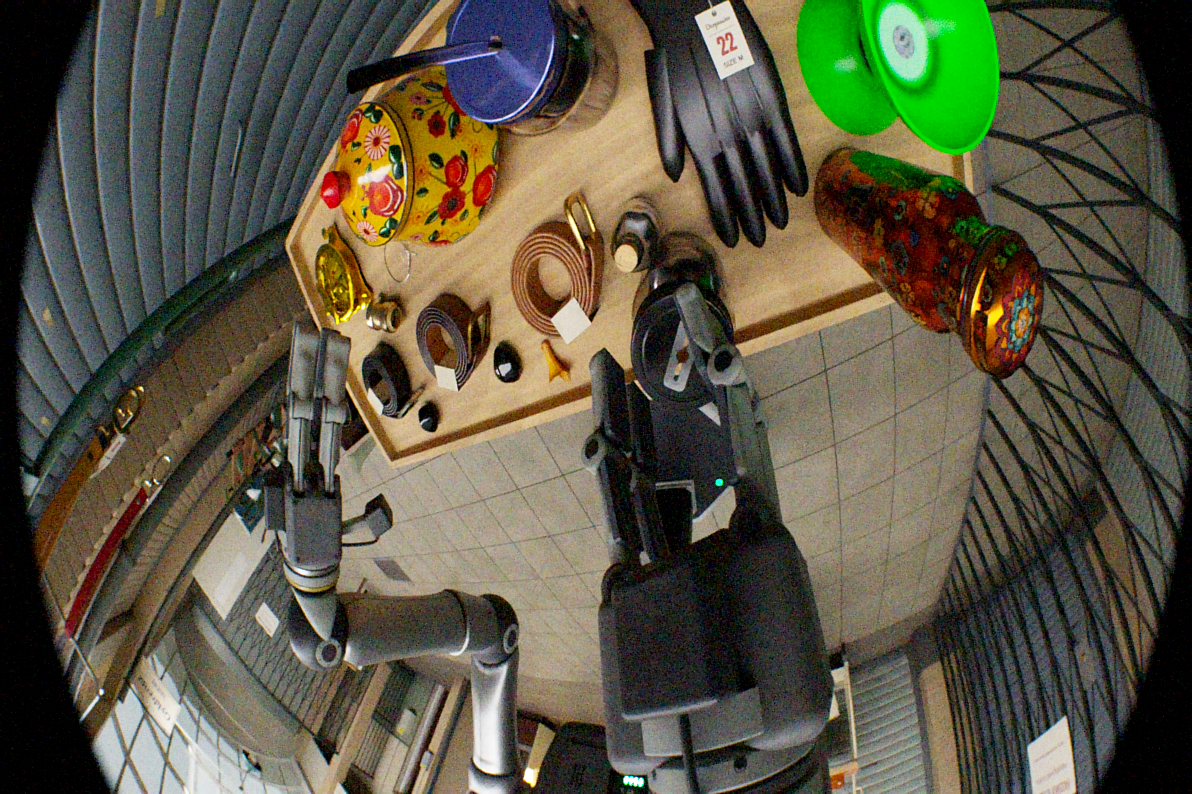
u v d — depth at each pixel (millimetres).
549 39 140
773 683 75
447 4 229
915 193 122
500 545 2035
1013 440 920
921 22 111
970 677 907
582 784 408
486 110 162
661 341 231
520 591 2251
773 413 1233
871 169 170
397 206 211
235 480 1493
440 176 233
